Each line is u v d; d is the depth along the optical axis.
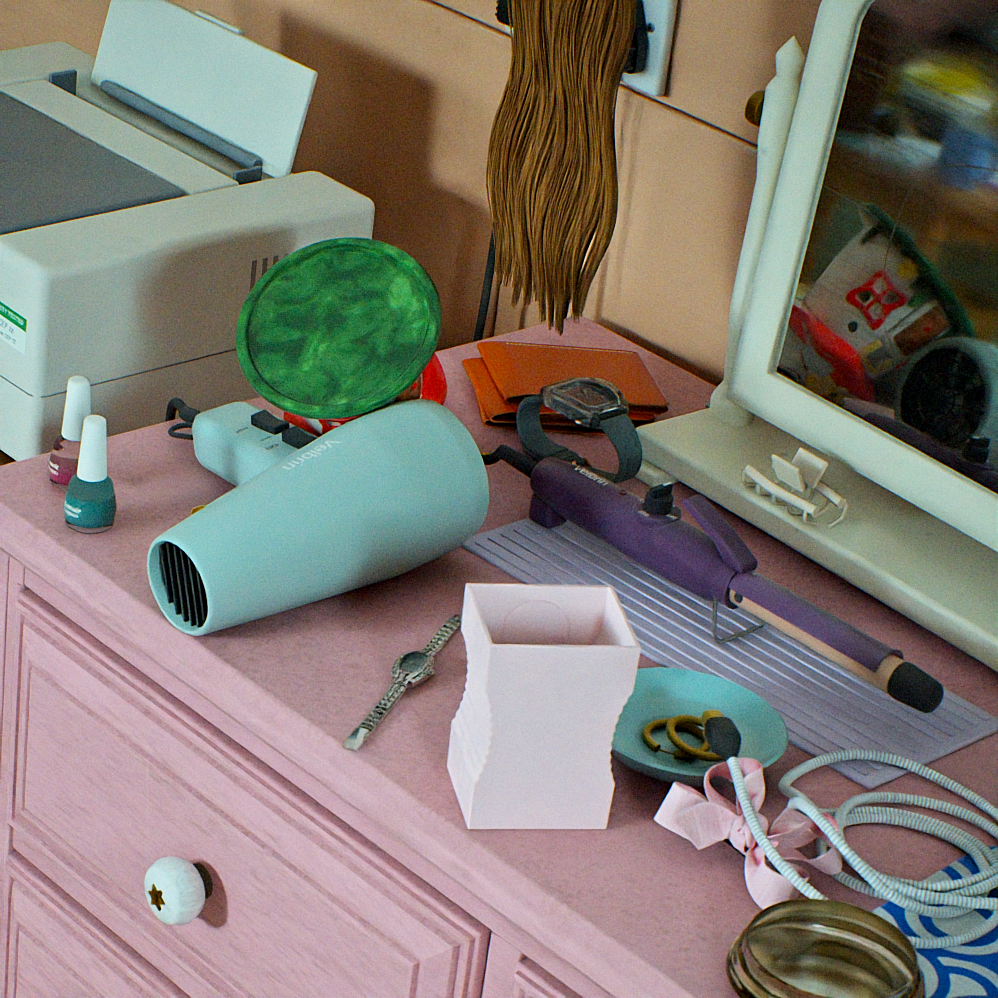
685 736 1.550
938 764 1.564
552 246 1.806
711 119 1.923
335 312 1.703
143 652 1.631
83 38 2.447
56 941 1.806
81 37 2.448
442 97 2.122
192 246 1.955
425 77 2.130
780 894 1.420
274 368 1.695
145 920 1.720
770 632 1.664
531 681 1.427
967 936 1.413
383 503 1.622
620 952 1.394
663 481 1.815
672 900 1.432
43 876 1.825
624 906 1.424
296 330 1.703
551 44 1.750
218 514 1.595
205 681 1.591
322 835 1.565
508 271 1.844
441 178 2.147
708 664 1.625
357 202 2.038
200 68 2.138
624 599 1.683
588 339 2.005
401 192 2.185
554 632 1.482
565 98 1.761
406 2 2.124
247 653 1.600
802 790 1.529
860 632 1.589
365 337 1.691
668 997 1.371
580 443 1.862
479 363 1.918
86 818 1.732
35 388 1.927
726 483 1.769
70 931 1.800
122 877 1.718
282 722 1.553
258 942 1.625
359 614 1.647
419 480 1.634
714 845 1.477
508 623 1.476
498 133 1.809
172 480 1.768
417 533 1.639
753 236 1.777
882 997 1.329
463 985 1.505
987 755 1.576
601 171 1.758
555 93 1.766
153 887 1.633
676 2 1.913
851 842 1.490
